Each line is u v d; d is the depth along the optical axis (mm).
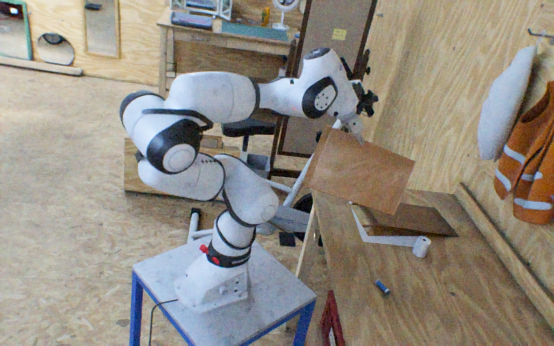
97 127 3724
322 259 2778
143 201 2990
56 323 2139
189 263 1461
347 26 2804
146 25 4331
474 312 1412
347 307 1339
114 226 2743
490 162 1787
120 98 4252
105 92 4308
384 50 3129
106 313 2217
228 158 1240
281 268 1507
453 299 1444
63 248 2535
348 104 1229
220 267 1316
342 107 1230
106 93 4293
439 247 1658
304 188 3430
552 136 1416
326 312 2014
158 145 909
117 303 2274
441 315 1377
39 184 2981
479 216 1800
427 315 1367
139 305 1491
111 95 4274
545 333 1393
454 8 2252
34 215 2727
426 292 1449
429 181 2269
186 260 1471
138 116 959
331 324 1923
